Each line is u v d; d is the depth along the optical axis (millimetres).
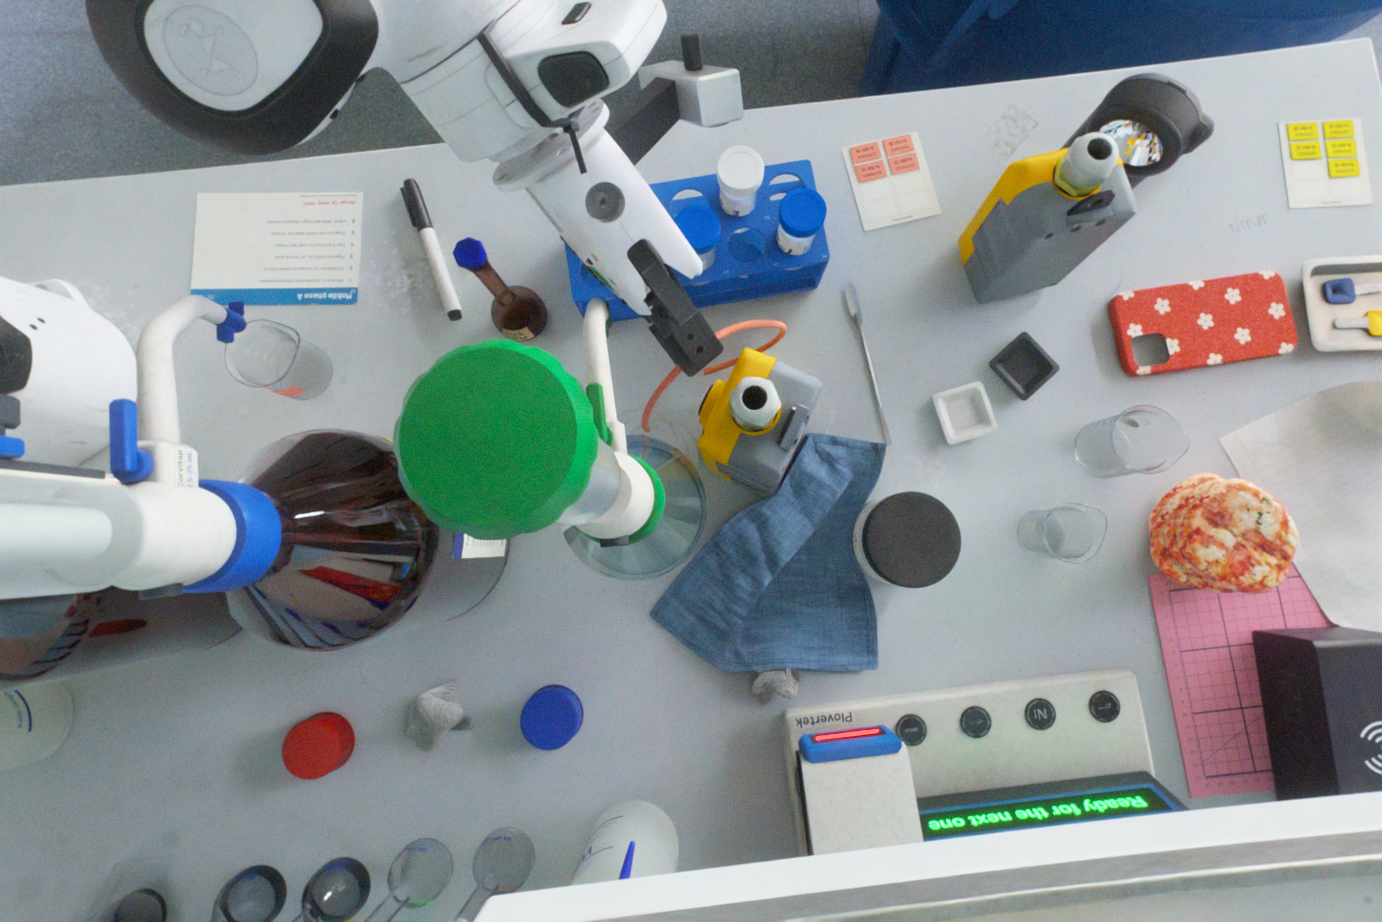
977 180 687
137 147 1642
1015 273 603
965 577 643
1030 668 634
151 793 621
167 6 302
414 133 1647
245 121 330
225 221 680
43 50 1668
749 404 558
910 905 157
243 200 682
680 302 438
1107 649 636
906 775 465
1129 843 174
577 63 342
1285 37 850
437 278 661
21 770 623
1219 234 681
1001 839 183
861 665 630
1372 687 566
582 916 169
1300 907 168
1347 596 639
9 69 1662
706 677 632
